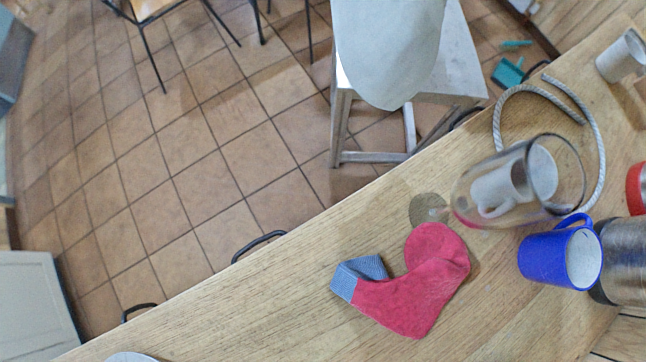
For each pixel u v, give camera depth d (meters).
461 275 0.270
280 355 0.288
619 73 0.348
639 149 0.345
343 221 0.329
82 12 1.691
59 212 1.226
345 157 1.125
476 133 0.356
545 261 0.249
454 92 0.575
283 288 0.310
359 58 0.236
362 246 0.321
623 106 0.371
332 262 0.317
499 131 0.346
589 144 0.349
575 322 0.276
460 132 0.357
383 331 0.293
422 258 0.308
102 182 1.268
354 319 0.298
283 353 0.288
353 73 0.254
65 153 1.324
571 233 0.226
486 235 0.319
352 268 0.306
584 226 0.227
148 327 0.295
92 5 1.704
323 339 0.293
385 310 0.279
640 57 0.313
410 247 0.311
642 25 0.745
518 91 0.375
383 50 0.212
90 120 1.377
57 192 1.258
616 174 0.333
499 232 0.319
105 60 1.501
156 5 1.011
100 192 1.253
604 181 0.331
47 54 1.586
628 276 0.212
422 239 0.313
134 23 0.986
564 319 0.280
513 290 0.298
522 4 1.335
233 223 1.201
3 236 1.058
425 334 0.278
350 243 0.322
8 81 1.387
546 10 1.264
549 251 0.246
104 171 1.285
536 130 0.357
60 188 1.264
